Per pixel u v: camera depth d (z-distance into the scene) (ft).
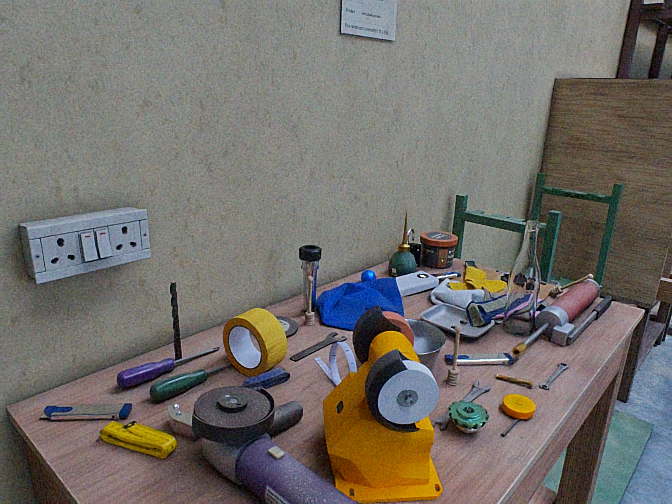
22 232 2.392
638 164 6.633
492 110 5.882
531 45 6.265
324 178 3.975
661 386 7.916
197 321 3.363
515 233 7.361
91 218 2.512
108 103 2.599
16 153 2.341
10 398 2.578
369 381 1.891
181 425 2.339
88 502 1.981
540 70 6.655
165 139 2.884
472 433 2.460
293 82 3.503
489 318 3.555
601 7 7.856
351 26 3.782
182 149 2.980
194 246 3.205
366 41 3.968
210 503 1.997
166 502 1.994
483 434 2.456
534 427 2.521
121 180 2.747
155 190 2.912
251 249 3.573
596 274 6.928
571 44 7.271
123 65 2.611
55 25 2.338
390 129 4.476
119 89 2.625
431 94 4.838
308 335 3.370
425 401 1.911
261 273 3.702
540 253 7.779
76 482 2.077
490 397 2.756
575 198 6.905
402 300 3.982
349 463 2.031
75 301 2.713
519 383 2.899
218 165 3.197
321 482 1.871
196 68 2.925
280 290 3.897
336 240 4.271
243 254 3.528
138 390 2.707
